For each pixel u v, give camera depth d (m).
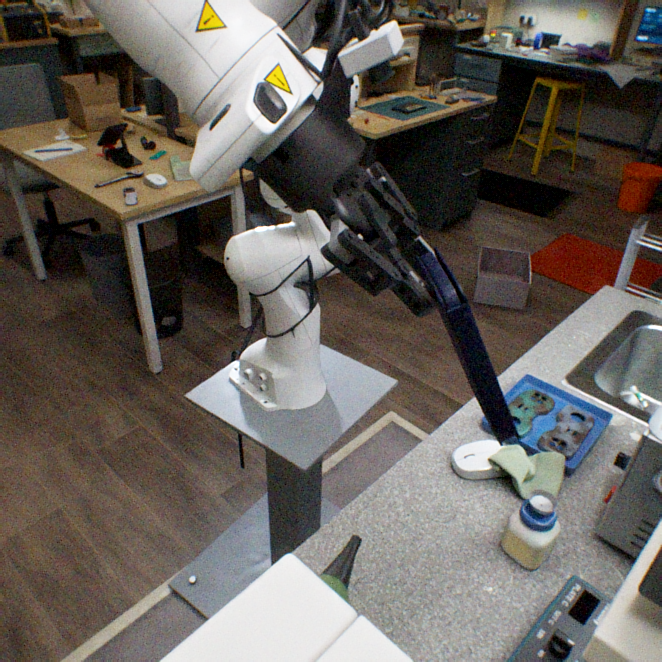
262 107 0.353
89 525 1.824
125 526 1.825
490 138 4.801
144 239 3.315
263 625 0.272
